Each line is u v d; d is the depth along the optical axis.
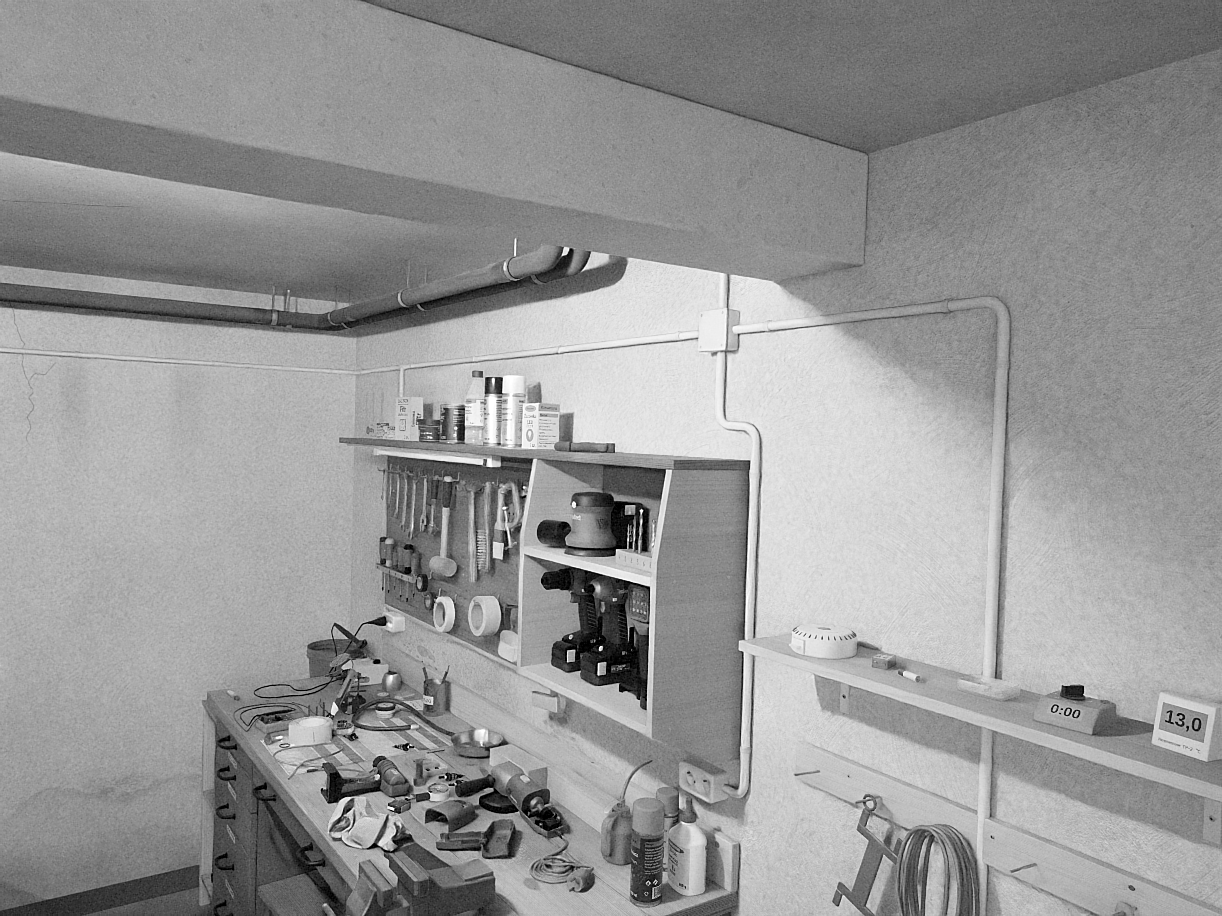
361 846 2.023
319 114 1.074
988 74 1.266
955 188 1.481
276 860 2.798
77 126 0.986
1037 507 1.361
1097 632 1.287
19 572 3.218
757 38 1.172
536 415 2.334
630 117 1.326
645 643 1.972
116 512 3.381
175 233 2.514
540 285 2.585
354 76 1.096
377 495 3.641
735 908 1.883
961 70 1.255
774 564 1.811
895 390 1.574
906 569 1.552
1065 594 1.325
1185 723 1.108
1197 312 1.186
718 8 1.094
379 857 1.981
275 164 1.104
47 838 3.301
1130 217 1.256
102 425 3.344
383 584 3.432
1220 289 1.164
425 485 3.101
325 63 1.076
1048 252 1.351
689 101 1.388
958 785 1.467
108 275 3.296
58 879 3.327
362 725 2.802
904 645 1.555
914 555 1.539
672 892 1.867
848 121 1.467
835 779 1.654
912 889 1.475
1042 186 1.360
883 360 1.596
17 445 3.199
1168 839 1.210
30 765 3.262
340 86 1.087
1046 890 1.328
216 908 2.975
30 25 0.911
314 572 3.804
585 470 2.263
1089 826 1.295
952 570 1.479
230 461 3.598
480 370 2.894
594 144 1.293
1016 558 1.388
